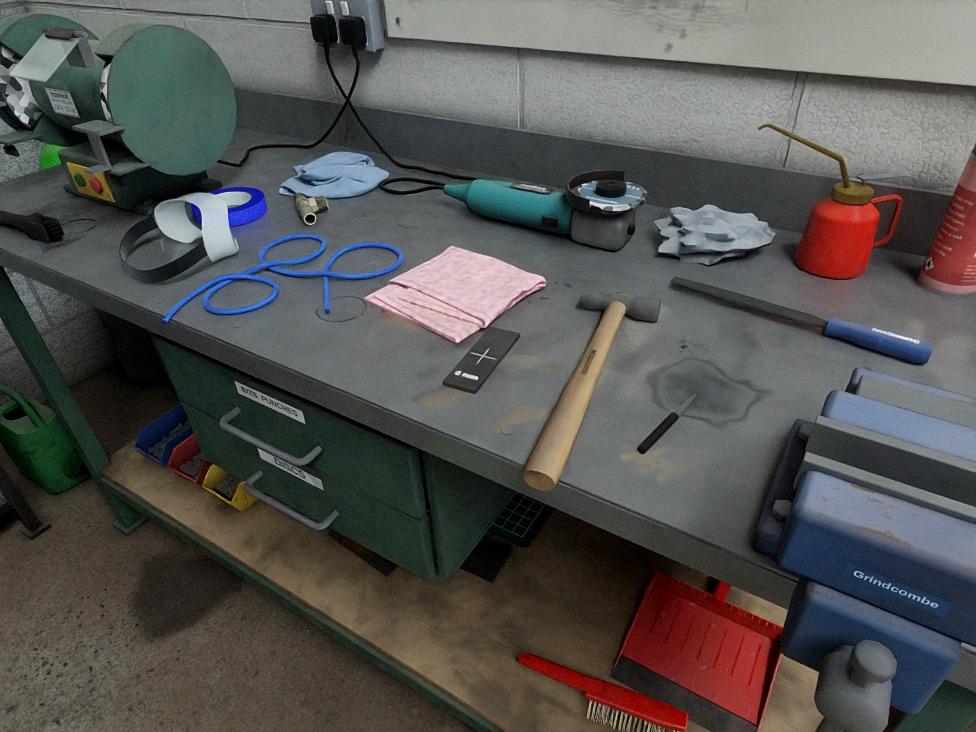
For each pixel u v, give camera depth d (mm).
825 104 886
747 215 925
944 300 800
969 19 752
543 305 820
